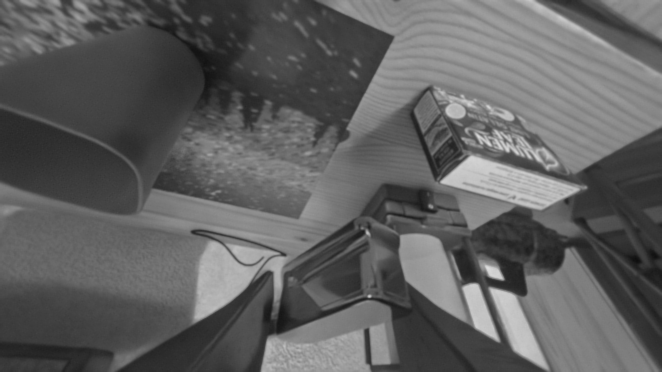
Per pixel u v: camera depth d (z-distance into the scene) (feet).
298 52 0.491
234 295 1.239
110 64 0.337
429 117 0.498
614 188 2.261
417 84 0.535
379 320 0.214
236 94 0.572
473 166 0.399
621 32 0.651
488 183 0.433
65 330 0.959
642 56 2.011
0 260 1.020
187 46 0.491
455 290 0.659
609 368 3.479
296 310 0.245
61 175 0.386
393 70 0.513
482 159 0.386
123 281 1.119
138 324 1.045
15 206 1.051
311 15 0.439
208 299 1.190
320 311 0.215
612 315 3.580
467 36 0.457
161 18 0.453
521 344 4.555
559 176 0.426
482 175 0.416
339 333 0.246
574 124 0.599
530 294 4.661
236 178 0.824
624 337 3.419
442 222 0.701
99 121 0.278
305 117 0.615
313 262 0.269
